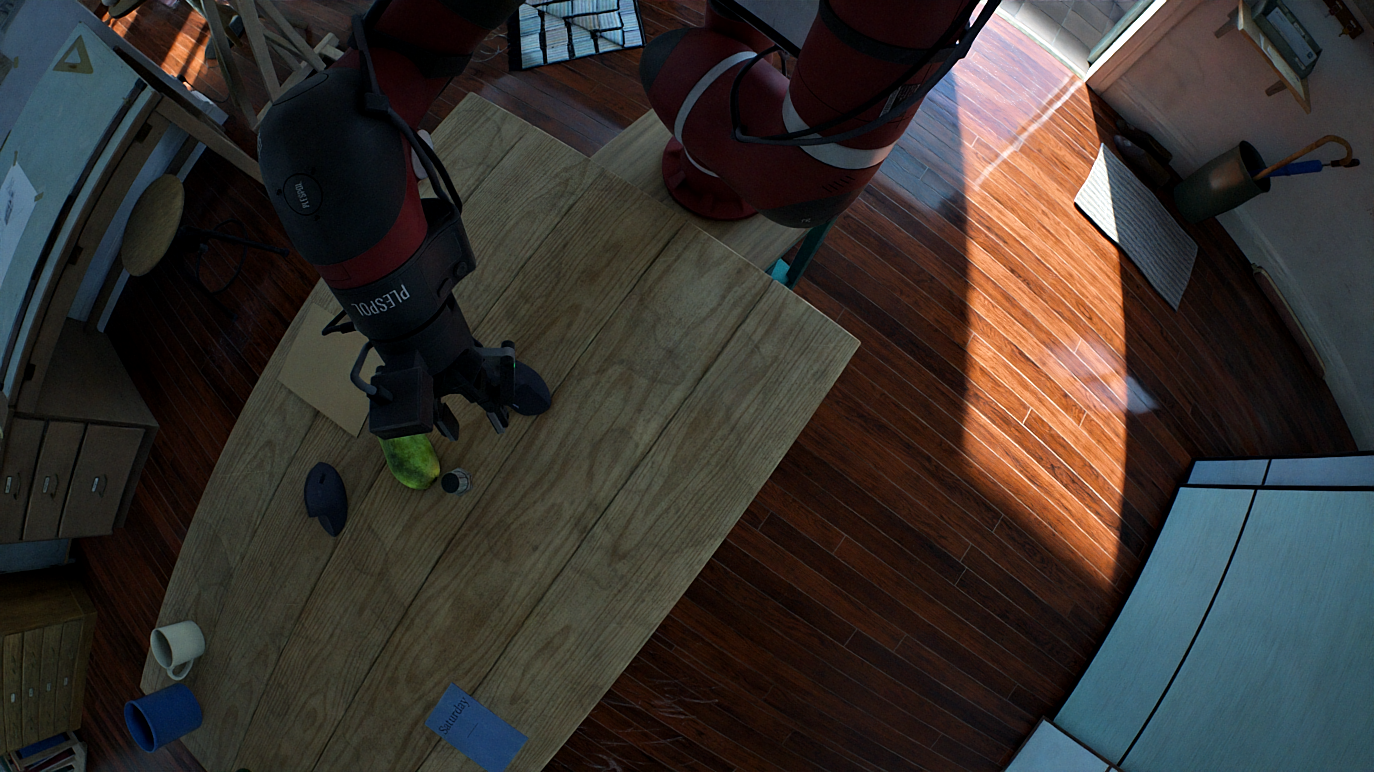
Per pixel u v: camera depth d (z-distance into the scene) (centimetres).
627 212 79.7
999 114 162.0
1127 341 155.1
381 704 72.9
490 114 81.3
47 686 111.7
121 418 129.8
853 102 34.5
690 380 77.5
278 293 155.4
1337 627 60.2
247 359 153.4
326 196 24.5
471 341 41.8
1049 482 150.9
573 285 78.7
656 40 52.2
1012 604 147.6
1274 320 157.0
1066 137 161.8
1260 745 64.7
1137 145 161.0
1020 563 148.7
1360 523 65.3
